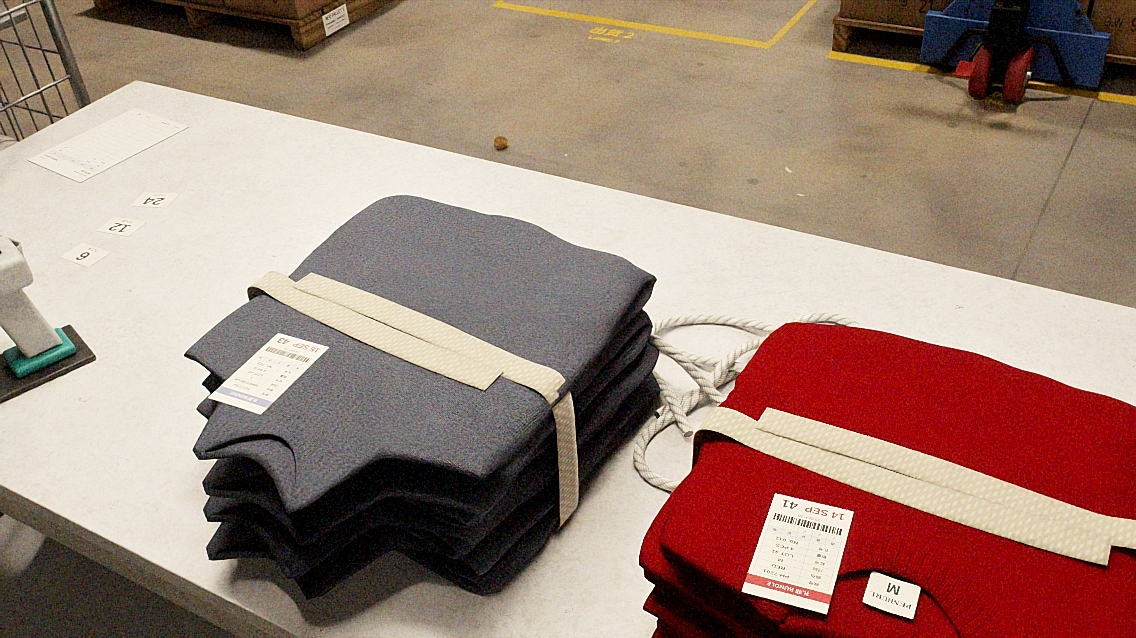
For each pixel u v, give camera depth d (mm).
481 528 943
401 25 4273
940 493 823
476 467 876
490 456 886
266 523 960
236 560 1039
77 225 1572
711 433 910
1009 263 2715
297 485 871
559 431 956
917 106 3415
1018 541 782
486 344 995
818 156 3211
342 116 3662
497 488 921
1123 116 3267
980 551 778
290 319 1050
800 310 1286
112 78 4065
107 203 1618
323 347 1009
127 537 1074
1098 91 3406
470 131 3505
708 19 4094
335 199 1577
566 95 3664
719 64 3770
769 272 1352
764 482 847
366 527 946
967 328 1236
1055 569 761
